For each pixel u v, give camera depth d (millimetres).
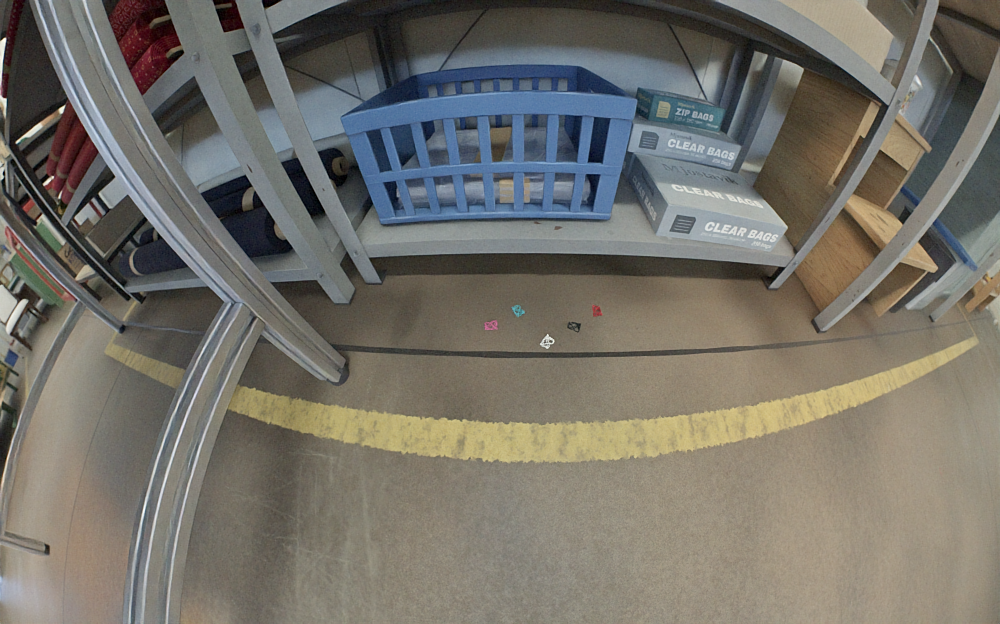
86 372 377
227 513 245
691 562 207
